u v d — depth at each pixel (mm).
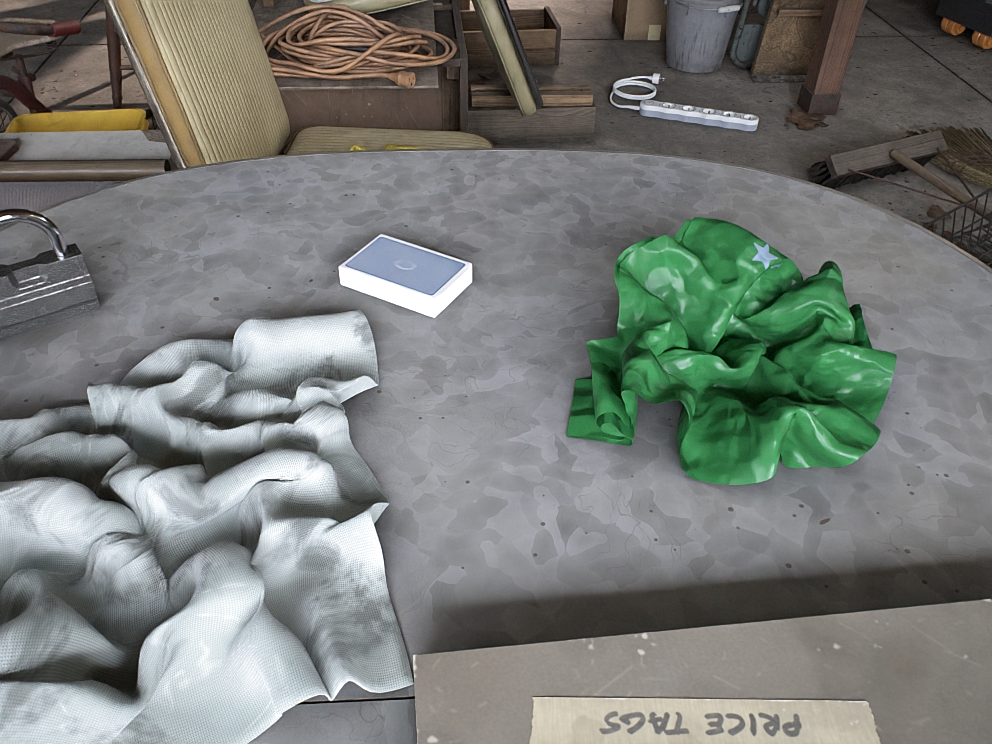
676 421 588
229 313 674
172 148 1292
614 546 504
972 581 489
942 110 2914
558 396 605
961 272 739
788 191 846
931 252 763
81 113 1889
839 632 428
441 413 589
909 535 514
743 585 484
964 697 402
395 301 685
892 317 686
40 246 744
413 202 815
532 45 3112
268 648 409
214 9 1346
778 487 542
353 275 692
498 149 905
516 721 389
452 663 410
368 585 475
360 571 479
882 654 418
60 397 595
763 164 2575
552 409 595
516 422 584
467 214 800
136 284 702
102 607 457
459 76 2050
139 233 763
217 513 486
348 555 482
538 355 640
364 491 531
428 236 768
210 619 421
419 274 687
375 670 435
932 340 664
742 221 799
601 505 528
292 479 504
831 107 2850
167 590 460
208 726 413
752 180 863
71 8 3563
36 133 1622
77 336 648
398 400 599
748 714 393
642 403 601
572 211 808
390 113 2192
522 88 2355
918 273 737
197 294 693
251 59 1472
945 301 705
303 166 868
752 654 417
